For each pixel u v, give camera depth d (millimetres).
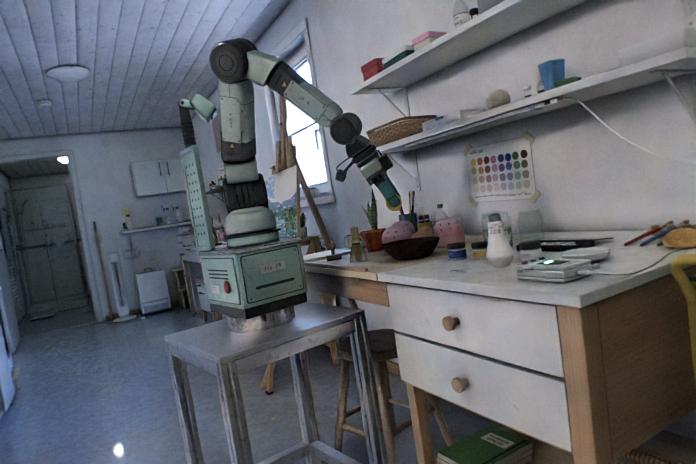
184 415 1459
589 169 1466
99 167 5807
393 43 2198
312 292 3157
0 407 2750
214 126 5030
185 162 1427
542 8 1396
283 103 2412
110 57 3472
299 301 1375
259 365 1199
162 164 5930
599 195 1451
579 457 820
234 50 1166
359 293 1422
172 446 2168
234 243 1337
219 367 1144
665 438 1307
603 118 1399
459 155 1943
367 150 1203
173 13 2929
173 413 2562
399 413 2158
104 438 2355
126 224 5751
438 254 1471
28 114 4537
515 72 1644
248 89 1246
